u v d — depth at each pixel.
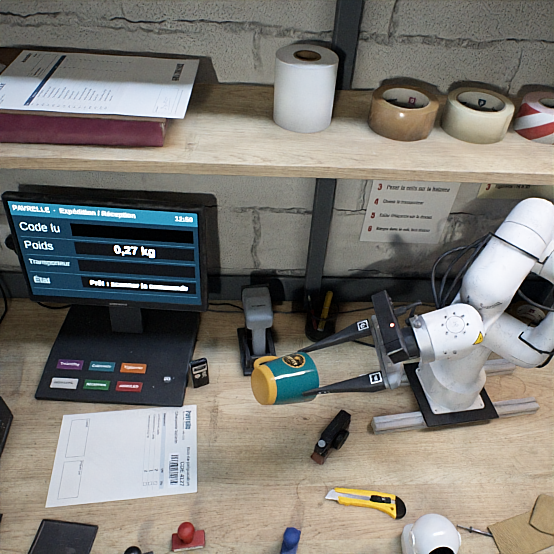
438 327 0.771
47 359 1.236
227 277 1.347
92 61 0.834
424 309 1.438
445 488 1.074
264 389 0.803
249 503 1.025
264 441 1.122
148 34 0.914
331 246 1.305
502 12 0.914
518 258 0.774
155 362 1.212
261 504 1.026
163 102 0.750
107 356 1.214
